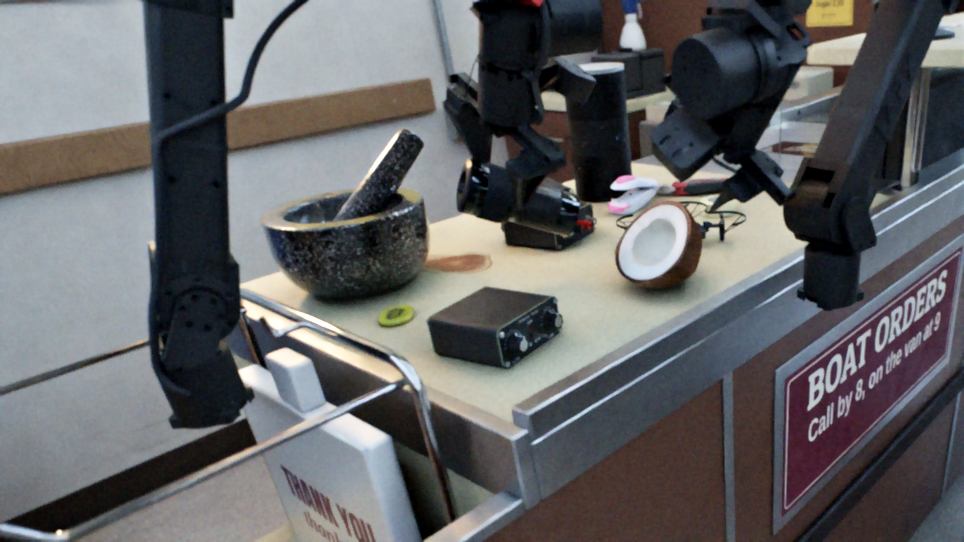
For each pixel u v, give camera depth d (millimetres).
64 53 1700
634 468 741
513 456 603
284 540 1096
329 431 673
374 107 2264
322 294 890
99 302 1885
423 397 621
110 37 1756
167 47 545
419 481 751
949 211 1220
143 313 1967
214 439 2197
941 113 1316
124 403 1991
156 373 621
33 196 1728
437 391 669
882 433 1286
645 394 714
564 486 665
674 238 897
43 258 1773
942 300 1323
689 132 650
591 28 722
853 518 1294
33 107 1685
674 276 847
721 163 724
